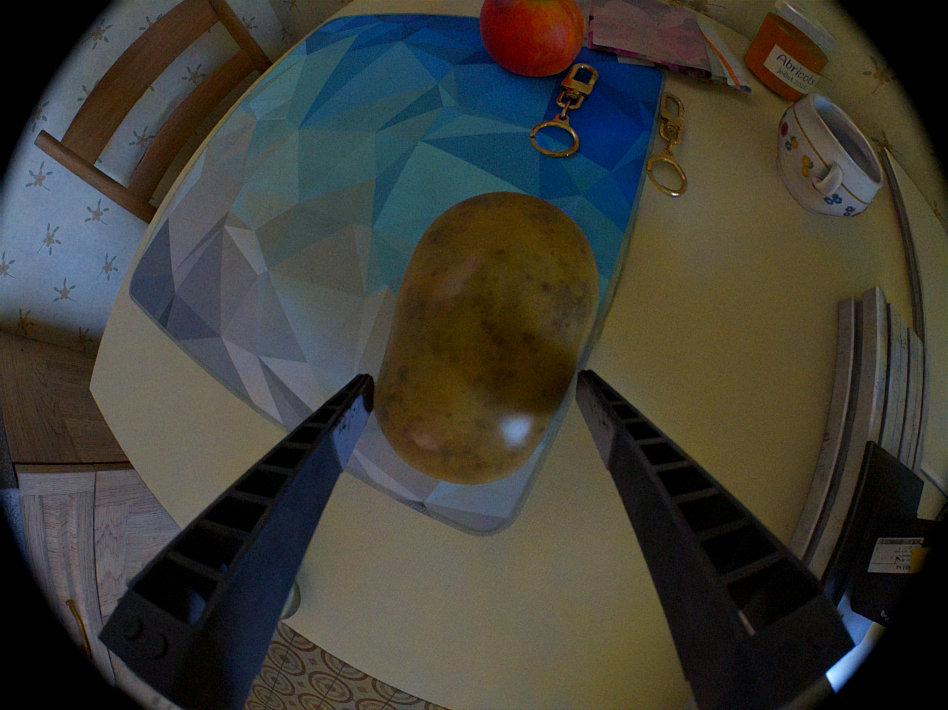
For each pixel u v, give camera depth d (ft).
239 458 0.510
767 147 0.558
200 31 0.844
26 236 0.631
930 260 0.392
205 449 0.517
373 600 0.451
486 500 0.465
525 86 0.603
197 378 0.545
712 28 0.595
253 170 0.619
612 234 0.525
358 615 0.446
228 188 0.618
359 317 0.529
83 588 0.565
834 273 0.488
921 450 0.260
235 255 0.576
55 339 1.062
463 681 0.408
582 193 0.543
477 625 0.433
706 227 0.527
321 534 0.478
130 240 1.518
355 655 0.427
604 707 0.368
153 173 1.133
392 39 0.682
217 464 0.510
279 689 2.360
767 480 0.434
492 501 0.464
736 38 0.665
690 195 0.541
